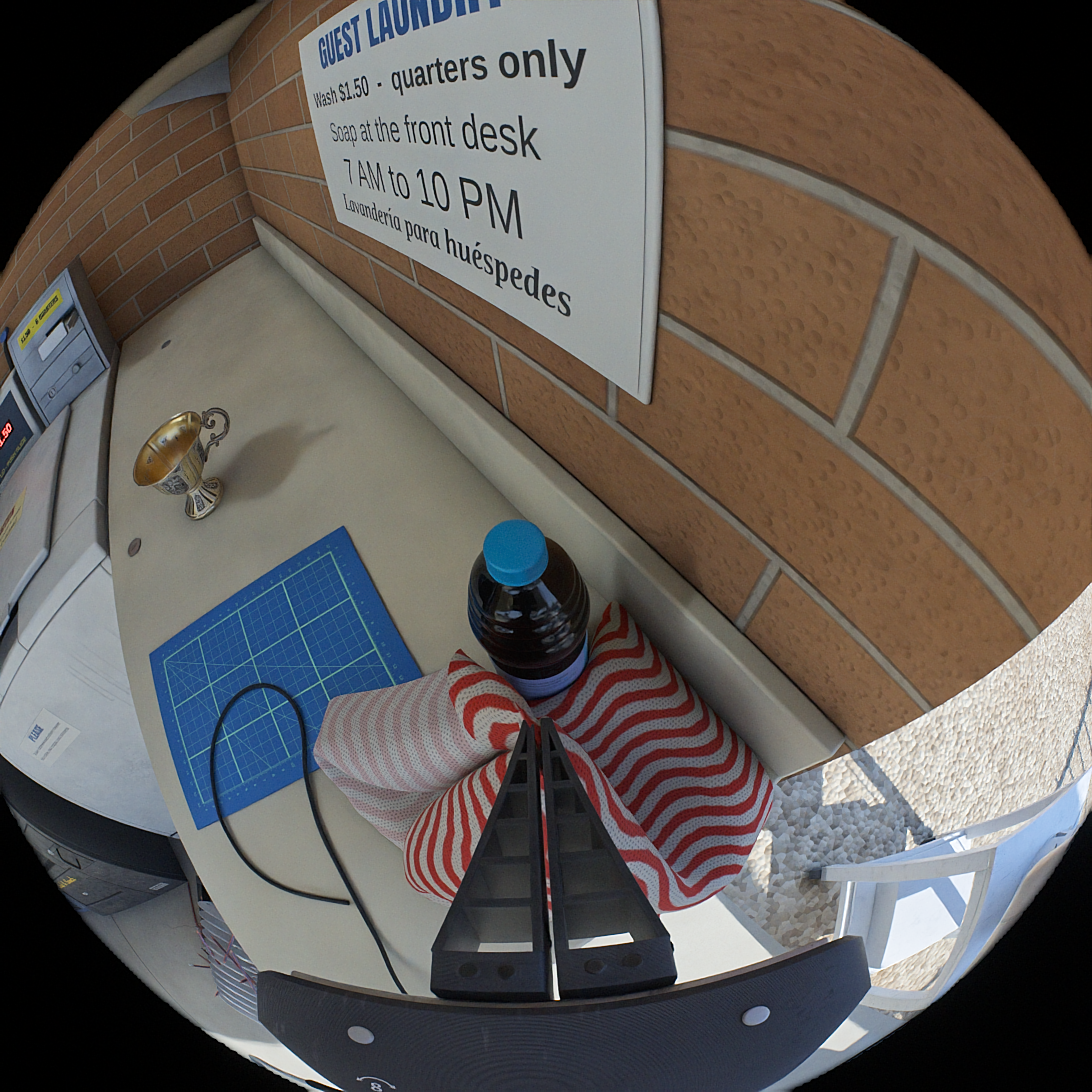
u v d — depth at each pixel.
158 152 0.522
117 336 0.780
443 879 0.226
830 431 0.145
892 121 0.059
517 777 0.151
